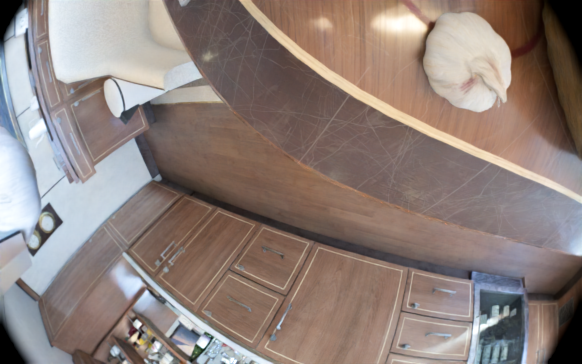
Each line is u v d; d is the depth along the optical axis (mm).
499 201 110
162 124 1598
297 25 117
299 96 149
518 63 57
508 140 87
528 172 84
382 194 165
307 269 1190
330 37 113
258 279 1162
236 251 1330
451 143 114
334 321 923
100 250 1327
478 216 127
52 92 681
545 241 88
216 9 129
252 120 182
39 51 452
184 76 445
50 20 170
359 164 160
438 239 1012
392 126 130
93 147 1097
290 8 111
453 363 558
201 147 1514
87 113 987
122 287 1303
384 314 902
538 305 570
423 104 111
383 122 132
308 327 914
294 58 133
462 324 712
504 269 832
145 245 1386
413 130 124
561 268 466
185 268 1233
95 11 284
